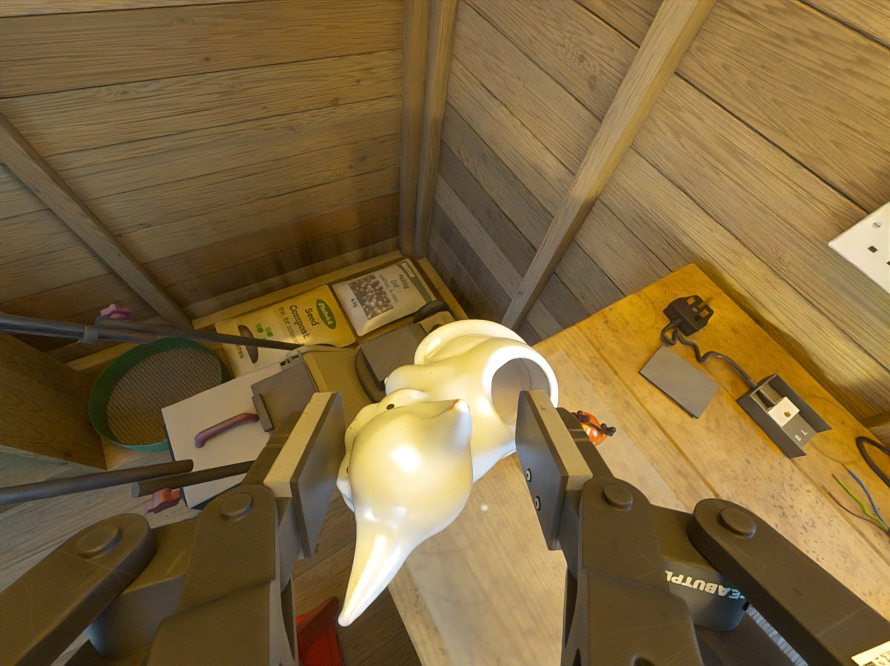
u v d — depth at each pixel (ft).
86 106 2.322
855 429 1.485
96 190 2.709
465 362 0.422
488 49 2.630
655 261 2.173
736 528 0.199
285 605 0.223
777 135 1.488
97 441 3.514
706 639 0.210
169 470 1.894
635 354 1.511
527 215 2.980
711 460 1.332
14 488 1.415
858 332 1.516
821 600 0.169
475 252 3.944
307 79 2.851
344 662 3.043
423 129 3.549
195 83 2.514
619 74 1.922
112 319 2.161
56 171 2.501
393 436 0.292
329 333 4.202
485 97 2.852
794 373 1.580
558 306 3.104
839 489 1.347
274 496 0.240
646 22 1.724
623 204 2.204
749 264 1.760
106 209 2.844
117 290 3.428
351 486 0.297
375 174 3.907
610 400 1.392
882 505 1.340
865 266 1.347
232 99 2.699
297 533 0.250
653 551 0.191
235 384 3.074
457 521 1.118
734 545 0.195
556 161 2.508
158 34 2.233
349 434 0.349
